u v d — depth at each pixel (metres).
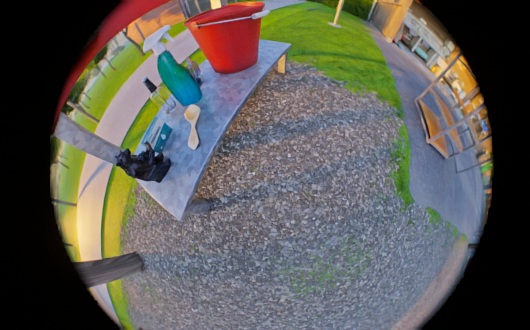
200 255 0.410
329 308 0.324
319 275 0.386
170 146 0.339
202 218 0.454
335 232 0.436
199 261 0.402
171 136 0.349
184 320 0.268
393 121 0.586
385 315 0.228
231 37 0.264
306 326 0.292
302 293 0.363
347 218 0.449
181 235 0.430
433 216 0.400
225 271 0.394
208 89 0.400
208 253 0.414
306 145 0.534
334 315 0.304
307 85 0.636
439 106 0.373
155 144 0.300
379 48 0.986
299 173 0.502
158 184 0.306
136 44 1.785
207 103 0.380
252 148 0.532
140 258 0.369
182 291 0.343
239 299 0.354
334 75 0.674
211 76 0.423
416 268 0.312
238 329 0.286
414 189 0.465
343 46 0.844
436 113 0.684
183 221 0.448
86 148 0.120
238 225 0.450
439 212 0.399
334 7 2.251
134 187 0.482
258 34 0.313
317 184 0.490
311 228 0.444
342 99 0.612
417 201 0.444
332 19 1.245
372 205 0.458
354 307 0.307
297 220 0.454
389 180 0.486
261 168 0.509
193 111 0.354
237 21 0.215
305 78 0.654
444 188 0.444
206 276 0.382
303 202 0.472
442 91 1.040
